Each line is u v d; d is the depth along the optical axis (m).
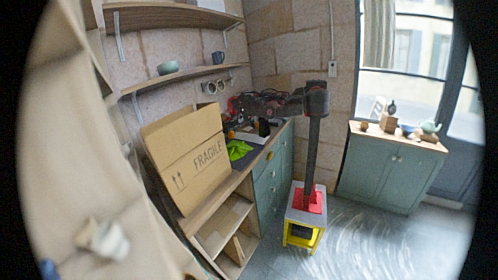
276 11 0.962
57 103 0.081
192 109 0.623
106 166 0.168
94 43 0.311
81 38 0.085
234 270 0.863
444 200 0.543
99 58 0.352
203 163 0.475
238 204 0.856
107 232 0.119
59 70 0.074
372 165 0.919
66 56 0.079
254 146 0.792
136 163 0.382
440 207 0.580
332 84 0.958
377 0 0.501
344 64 0.825
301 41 0.965
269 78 1.334
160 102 0.707
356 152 0.995
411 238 0.606
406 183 0.711
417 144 0.573
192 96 0.901
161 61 0.655
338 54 0.823
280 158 1.074
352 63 0.780
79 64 0.101
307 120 1.255
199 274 0.339
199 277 0.330
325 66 0.933
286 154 1.219
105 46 0.371
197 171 0.456
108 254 0.095
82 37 0.090
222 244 0.631
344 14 0.657
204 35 0.865
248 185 0.791
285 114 0.523
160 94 0.697
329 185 1.362
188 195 0.433
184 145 0.392
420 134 0.586
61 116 0.090
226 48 1.080
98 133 0.151
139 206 0.205
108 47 0.385
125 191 0.203
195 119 0.406
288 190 1.612
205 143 0.471
